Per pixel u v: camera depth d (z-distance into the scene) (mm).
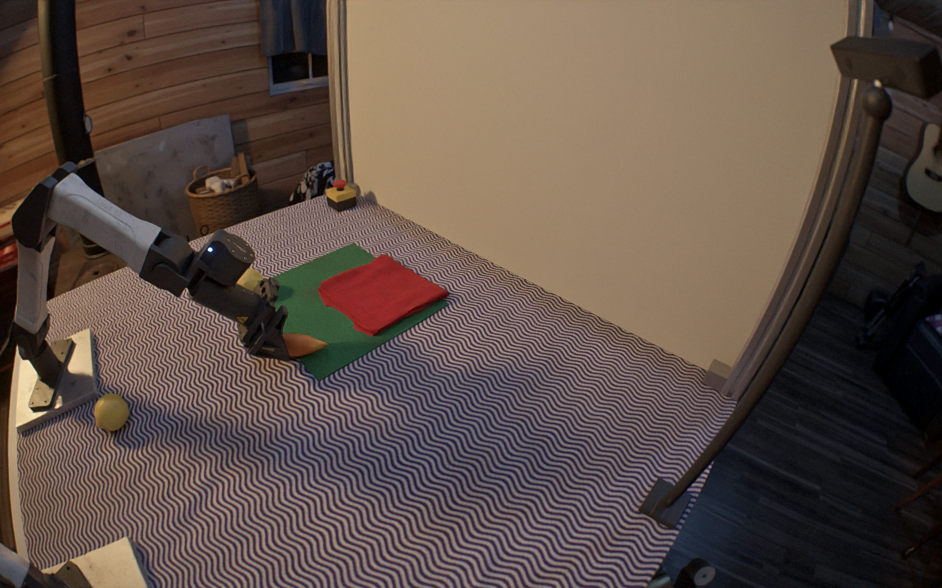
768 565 697
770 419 1237
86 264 1024
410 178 1068
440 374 642
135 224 443
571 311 795
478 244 965
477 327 749
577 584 329
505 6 682
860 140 177
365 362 657
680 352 663
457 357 678
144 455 417
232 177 1888
